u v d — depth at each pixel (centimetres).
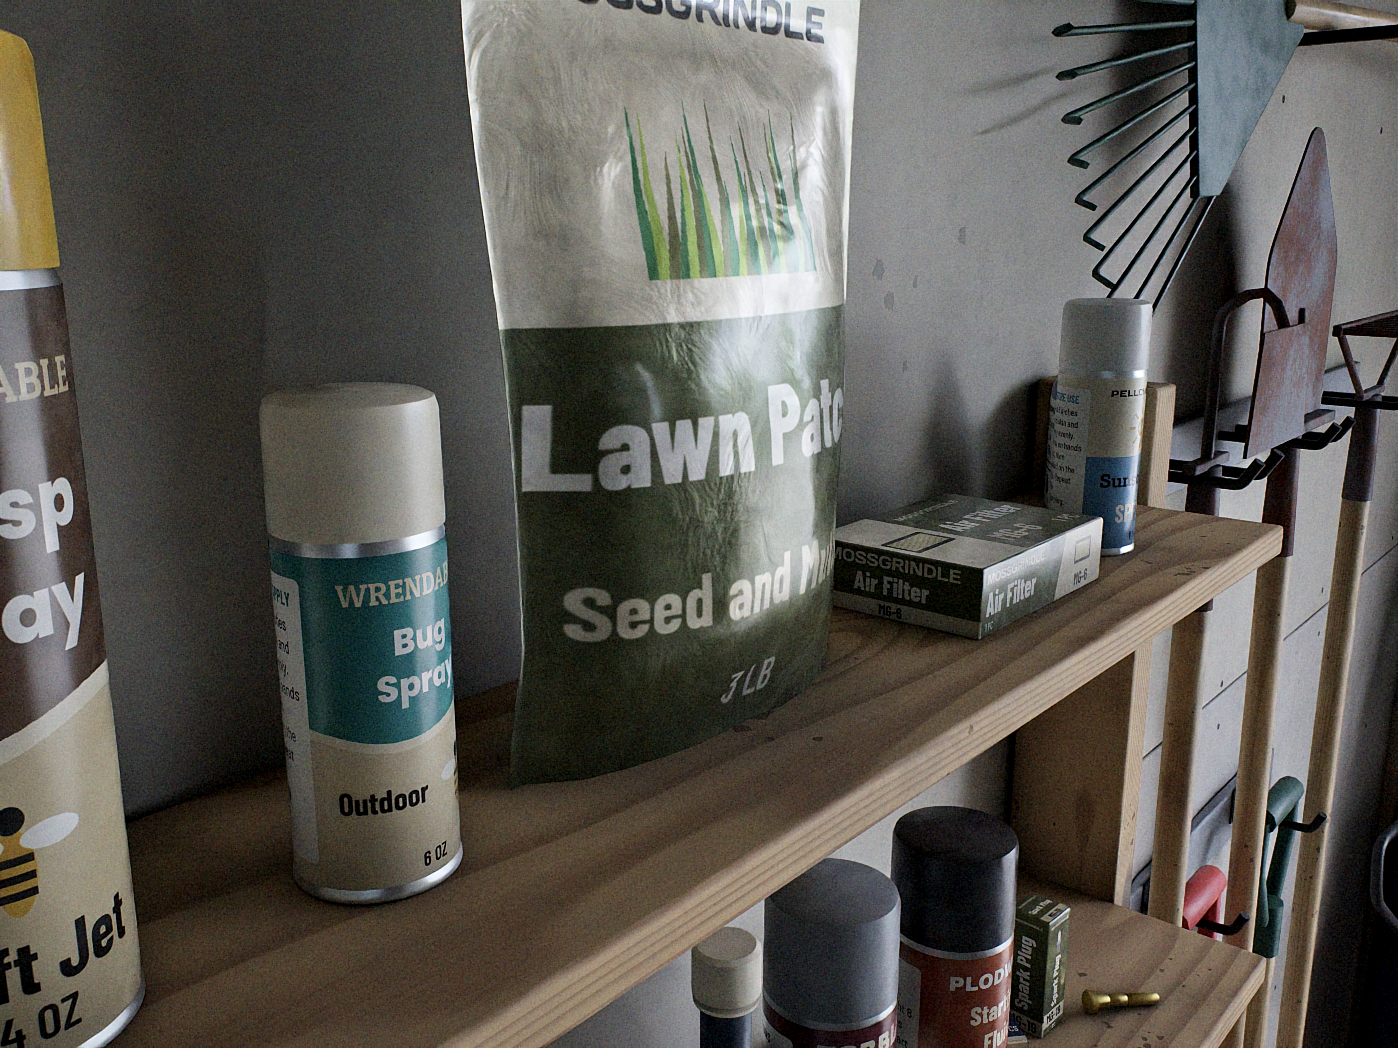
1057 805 98.0
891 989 59.0
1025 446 94.5
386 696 36.3
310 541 35.0
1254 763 129.3
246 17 42.8
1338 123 144.4
